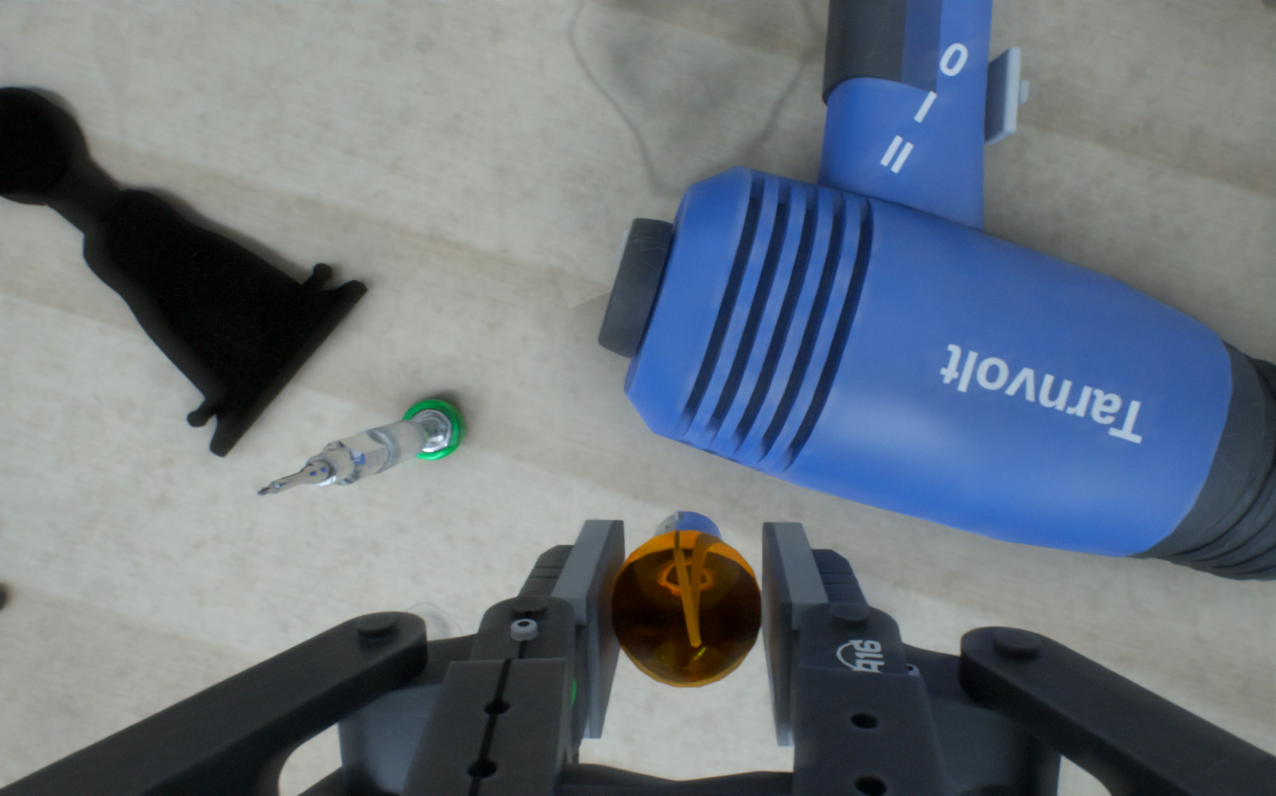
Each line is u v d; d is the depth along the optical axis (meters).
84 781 0.072
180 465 0.263
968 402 0.193
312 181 0.260
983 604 0.278
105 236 0.253
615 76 0.263
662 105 0.264
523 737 0.069
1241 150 0.273
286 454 0.265
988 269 0.197
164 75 0.257
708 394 0.195
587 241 0.265
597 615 0.112
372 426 0.265
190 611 0.266
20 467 0.261
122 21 0.255
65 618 0.264
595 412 0.268
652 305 0.223
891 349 0.191
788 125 0.266
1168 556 0.233
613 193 0.265
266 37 0.257
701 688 0.275
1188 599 0.281
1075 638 0.280
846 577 0.127
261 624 0.267
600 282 0.266
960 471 0.199
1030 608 0.279
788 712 0.112
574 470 0.269
